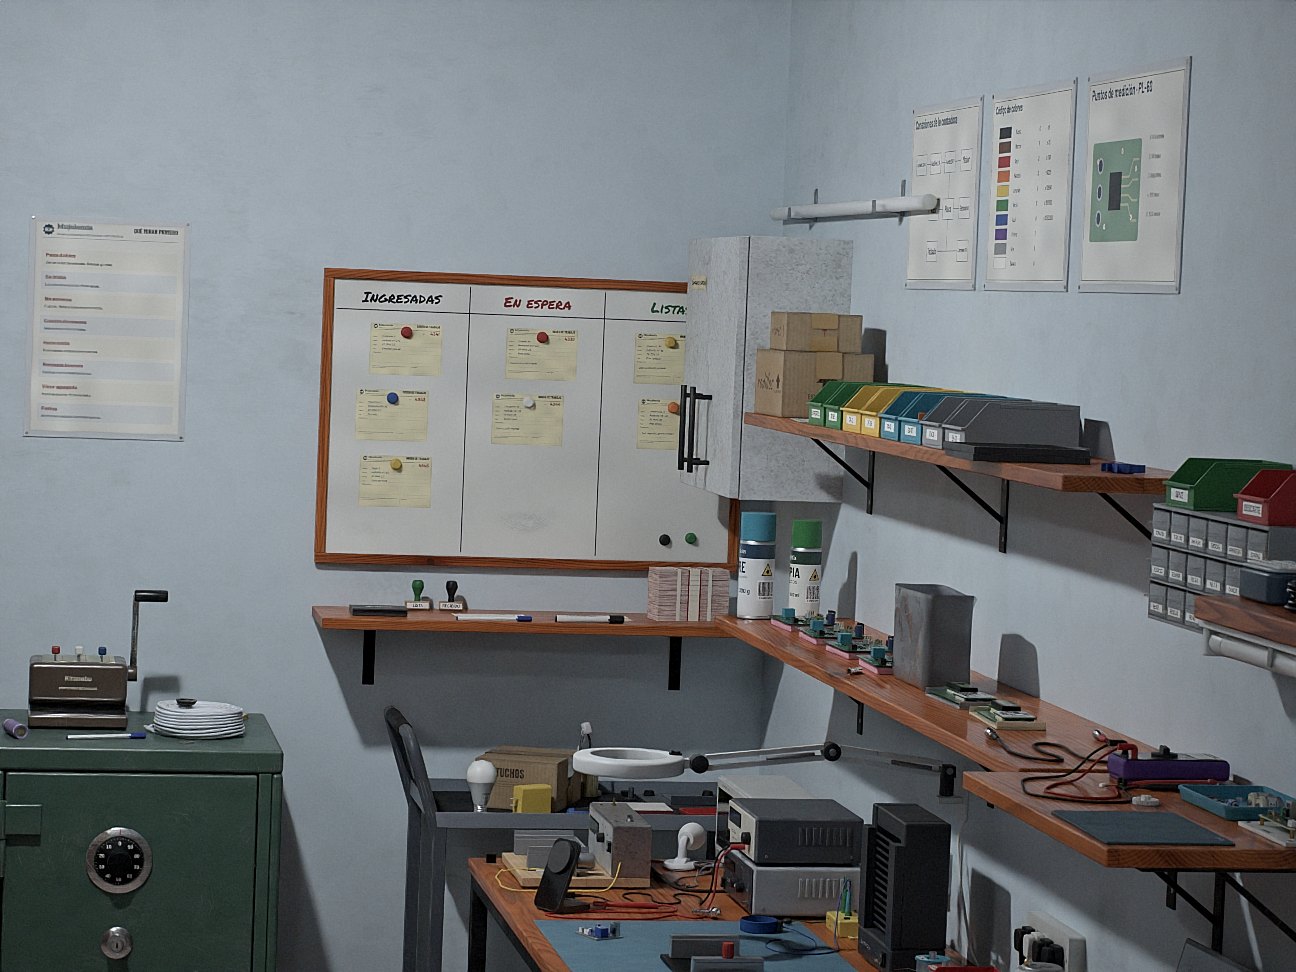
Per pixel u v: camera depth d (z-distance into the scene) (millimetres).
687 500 6904
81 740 6256
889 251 6041
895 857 5168
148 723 6533
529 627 6619
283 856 6810
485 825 6370
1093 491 4275
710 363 6510
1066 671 4940
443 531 6815
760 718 6974
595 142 6835
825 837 5679
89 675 6478
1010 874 5188
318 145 6733
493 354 6811
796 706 6661
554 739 6897
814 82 6668
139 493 6711
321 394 6743
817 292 6304
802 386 5980
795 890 5665
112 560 6710
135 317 6685
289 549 6773
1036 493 5114
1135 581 4644
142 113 6665
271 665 6781
